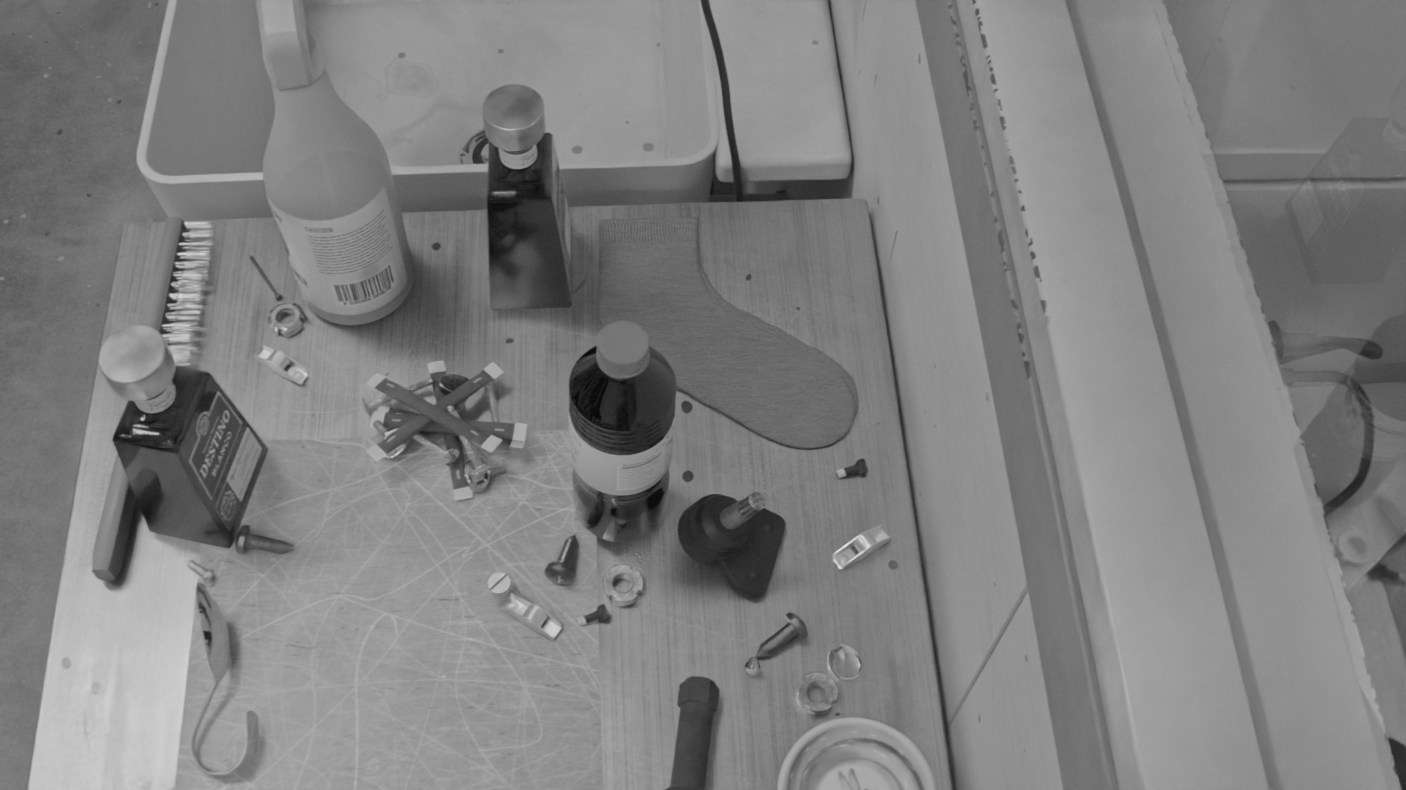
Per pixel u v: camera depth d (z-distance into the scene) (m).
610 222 1.096
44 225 2.202
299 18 0.819
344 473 0.981
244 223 1.091
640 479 0.878
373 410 1.008
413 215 1.098
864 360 1.039
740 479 0.987
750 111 1.213
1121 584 0.594
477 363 1.030
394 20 1.687
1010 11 0.766
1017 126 0.723
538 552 0.954
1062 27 0.761
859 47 1.154
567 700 0.902
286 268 1.070
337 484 0.976
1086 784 0.607
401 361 1.030
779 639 0.915
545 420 1.007
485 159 1.575
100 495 0.968
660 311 1.052
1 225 2.200
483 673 0.909
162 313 1.018
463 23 1.686
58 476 1.975
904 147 0.991
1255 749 0.557
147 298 1.053
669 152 1.584
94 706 0.890
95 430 0.994
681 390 1.023
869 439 1.005
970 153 0.775
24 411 2.028
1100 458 0.625
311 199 0.922
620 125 1.608
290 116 0.883
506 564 0.949
